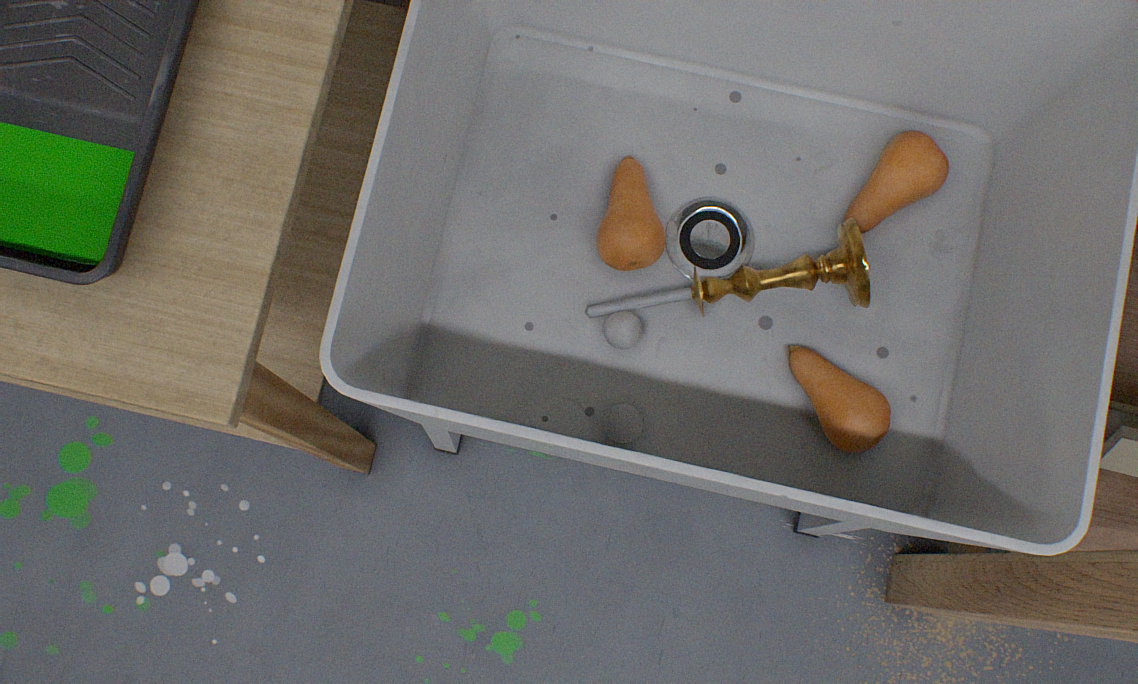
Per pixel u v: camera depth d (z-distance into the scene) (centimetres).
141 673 172.3
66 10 93.8
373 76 159.7
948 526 91.1
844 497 122.3
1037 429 102.1
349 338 98.2
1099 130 103.8
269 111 96.1
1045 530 95.5
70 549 175.0
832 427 118.2
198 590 174.2
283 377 153.1
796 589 174.8
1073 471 94.1
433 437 158.5
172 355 92.8
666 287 125.7
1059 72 113.3
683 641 173.5
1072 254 103.3
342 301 93.7
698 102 129.0
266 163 95.4
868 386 119.2
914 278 126.0
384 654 172.9
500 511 176.4
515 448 177.9
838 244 122.4
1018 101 120.8
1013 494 103.7
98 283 93.7
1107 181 100.0
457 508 176.4
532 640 173.4
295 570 174.8
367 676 172.4
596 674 172.7
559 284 125.7
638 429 120.3
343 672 172.5
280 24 97.3
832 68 123.7
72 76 93.6
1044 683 172.9
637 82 129.3
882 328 125.2
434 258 124.8
